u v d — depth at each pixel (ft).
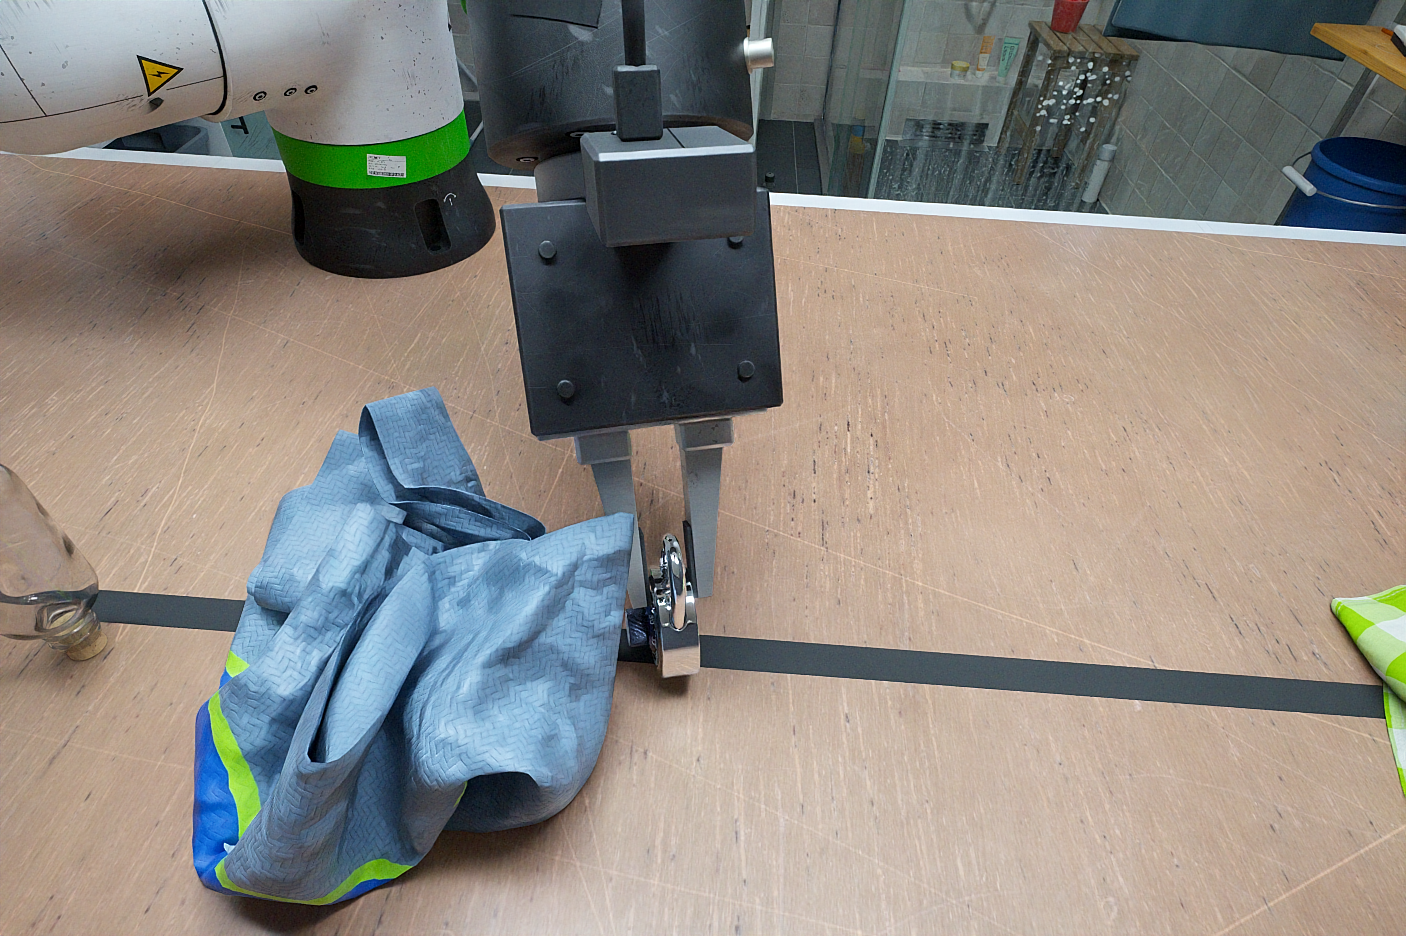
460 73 10.159
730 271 0.934
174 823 0.990
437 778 0.825
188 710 1.099
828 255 2.096
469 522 1.139
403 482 1.115
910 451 1.549
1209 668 1.217
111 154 2.381
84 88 1.293
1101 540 1.399
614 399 0.937
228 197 2.193
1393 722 1.155
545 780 0.855
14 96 1.247
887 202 2.362
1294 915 0.966
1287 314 1.976
